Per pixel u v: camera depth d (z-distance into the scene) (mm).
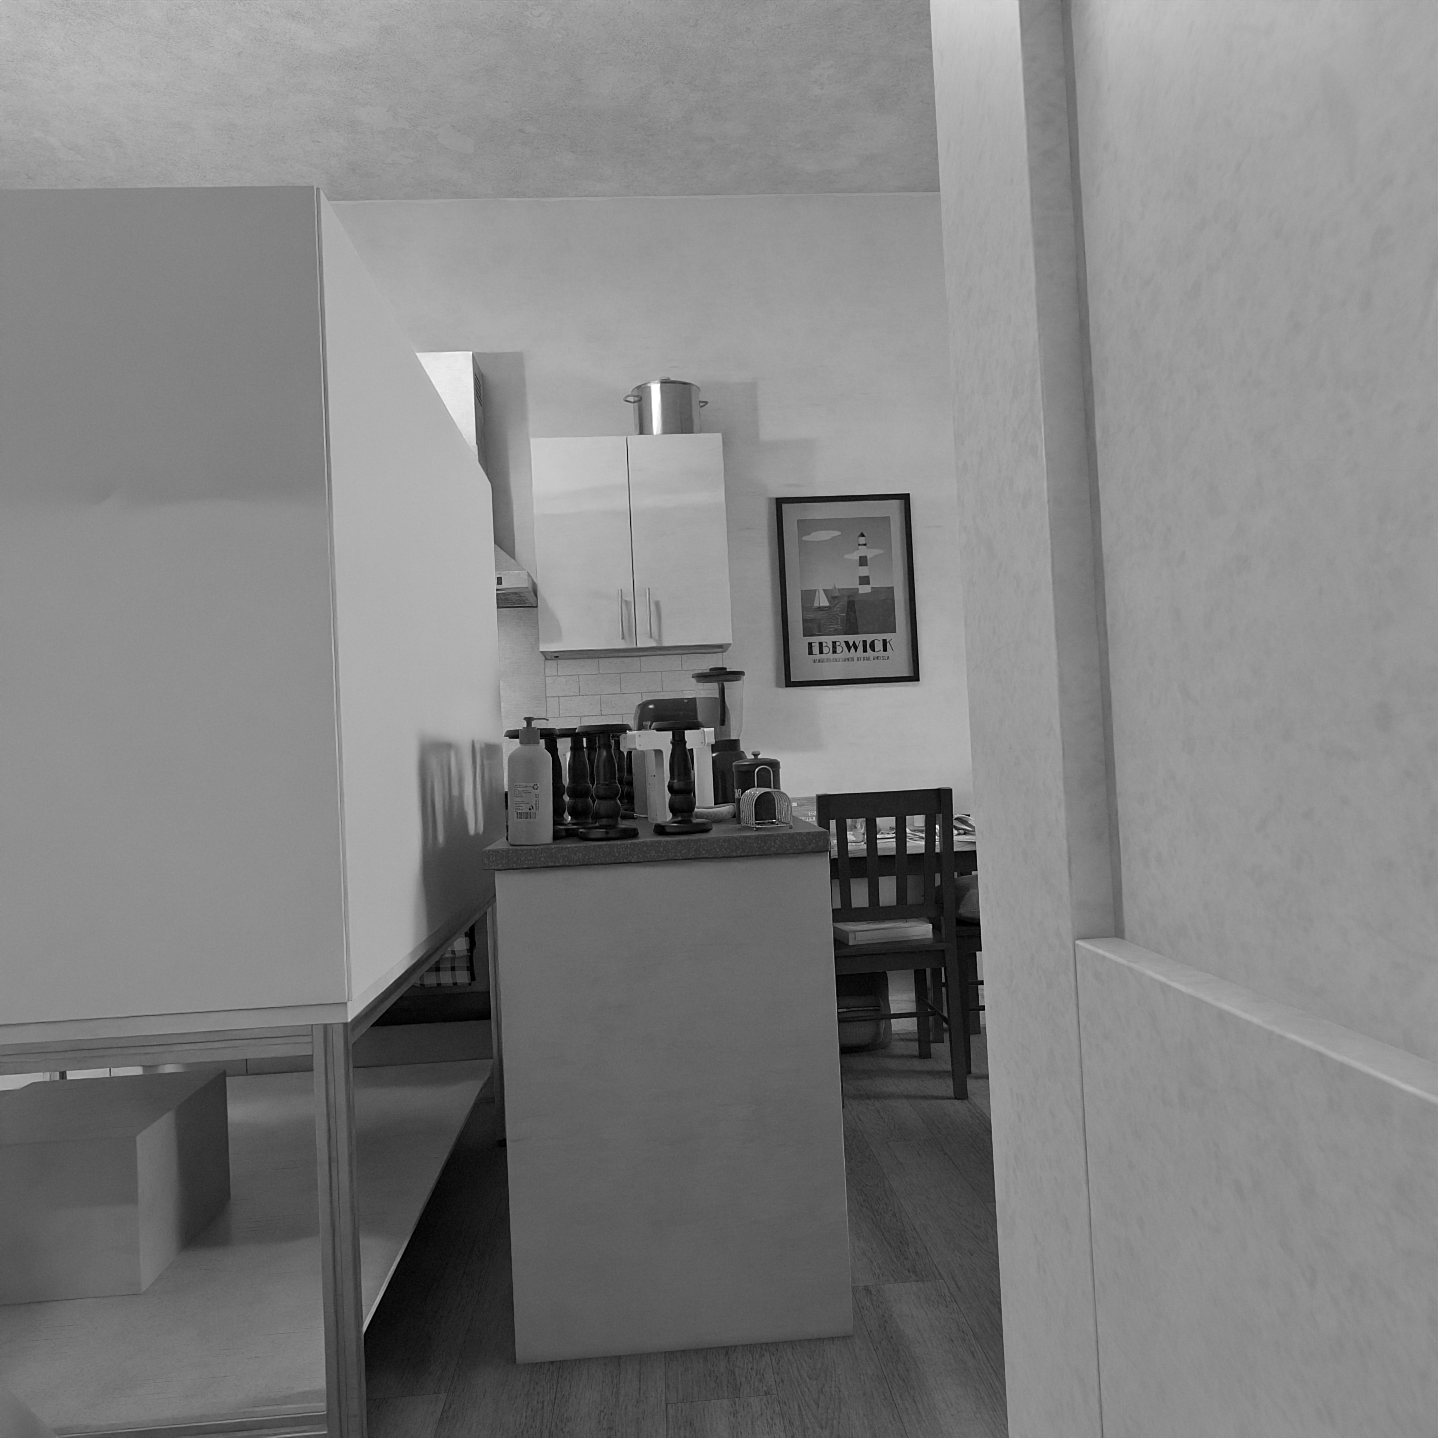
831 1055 2067
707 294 4222
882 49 3394
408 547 2023
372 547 1746
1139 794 342
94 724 1492
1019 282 384
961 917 3655
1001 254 401
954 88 448
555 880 2043
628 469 4162
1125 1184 332
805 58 3420
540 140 3802
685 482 3860
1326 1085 228
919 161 4062
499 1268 2396
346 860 1516
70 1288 1836
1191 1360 294
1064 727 366
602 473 3842
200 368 1516
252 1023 1500
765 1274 2047
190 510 1509
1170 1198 302
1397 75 214
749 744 4181
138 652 1499
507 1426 1827
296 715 1511
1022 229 379
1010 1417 457
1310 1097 234
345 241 1667
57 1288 1835
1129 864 351
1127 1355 336
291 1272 1896
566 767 2636
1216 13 277
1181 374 303
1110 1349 349
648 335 4202
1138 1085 319
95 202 1513
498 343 4164
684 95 3582
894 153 3998
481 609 2925
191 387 1514
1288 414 255
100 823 1489
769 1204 2051
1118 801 357
